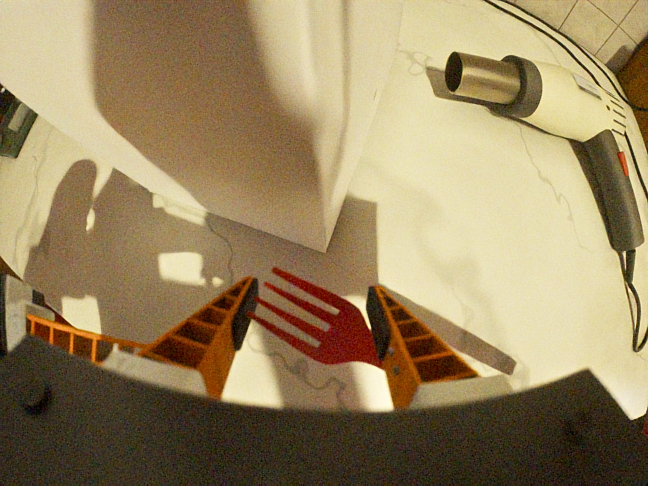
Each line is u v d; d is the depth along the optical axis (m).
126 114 0.065
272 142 0.056
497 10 0.252
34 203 0.212
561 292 0.169
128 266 0.189
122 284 0.186
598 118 0.141
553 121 0.163
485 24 0.241
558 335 0.161
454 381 0.051
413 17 0.240
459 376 0.056
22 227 0.207
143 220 0.196
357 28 0.052
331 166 0.080
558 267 0.173
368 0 0.052
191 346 0.062
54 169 0.220
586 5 0.160
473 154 0.197
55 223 0.203
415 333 0.082
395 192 0.192
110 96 0.056
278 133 0.051
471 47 0.228
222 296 0.088
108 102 0.060
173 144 0.077
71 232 0.199
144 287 0.184
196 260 0.187
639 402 0.122
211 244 0.189
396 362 0.070
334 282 0.180
